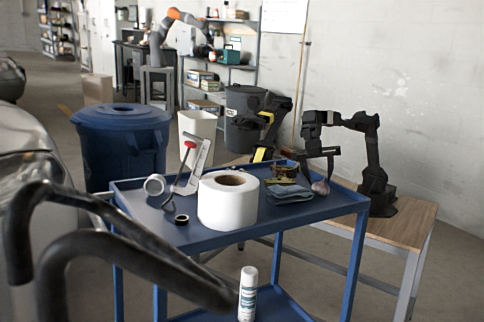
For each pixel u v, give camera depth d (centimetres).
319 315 185.2
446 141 286.2
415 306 197.6
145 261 41.9
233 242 89.5
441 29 279.1
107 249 40.7
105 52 803.2
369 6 325.1
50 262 40.4
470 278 225.9
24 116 184.2
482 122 264.5
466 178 278.0
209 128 355.1
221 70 530.2
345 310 125.8
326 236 259.0
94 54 873.3
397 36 307.6
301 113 409.1
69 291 188.9
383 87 323.5
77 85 768.4
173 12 479.6
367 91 337.0
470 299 207.1
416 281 179.9
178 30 599.6
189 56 525.3
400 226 146.3
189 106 537.5
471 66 265.8
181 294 43.3
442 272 229.3
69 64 1097.5
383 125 328.0
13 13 1298.6
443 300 204.2
